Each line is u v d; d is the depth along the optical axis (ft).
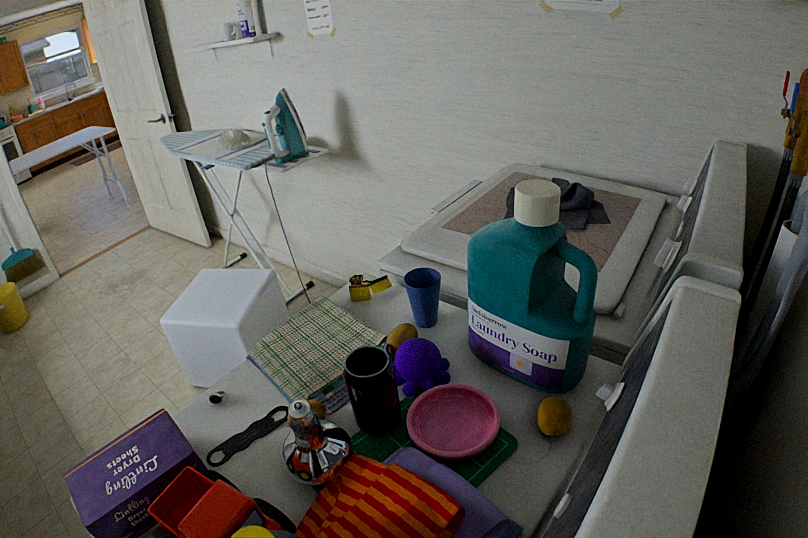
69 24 18.680
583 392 2.108
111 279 9.232
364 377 1.790
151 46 7.401
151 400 6.147
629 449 1.158
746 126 3.285
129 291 8.740
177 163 8.839
